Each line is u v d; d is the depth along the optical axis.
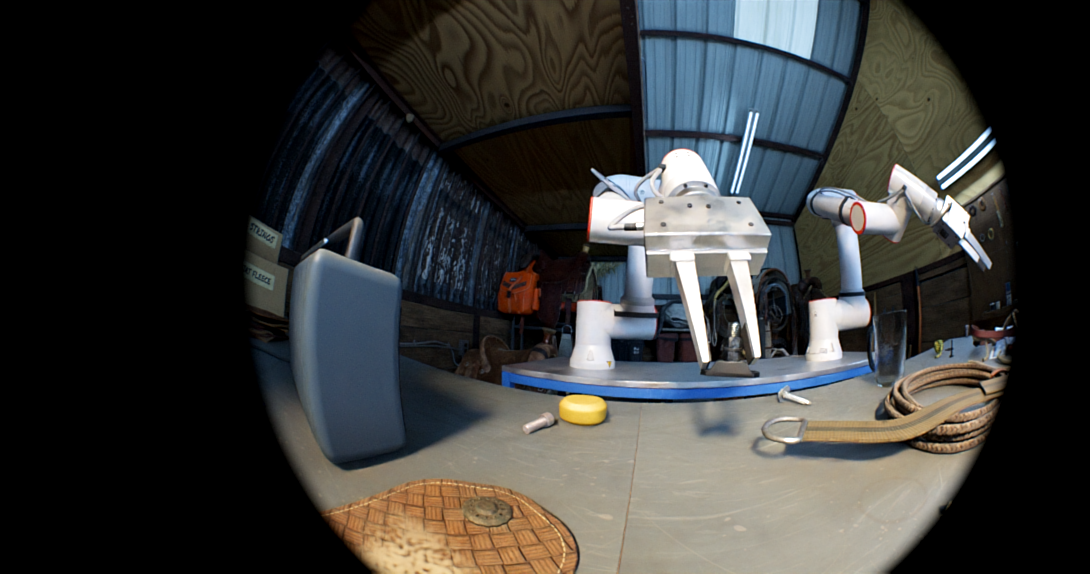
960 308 0.538
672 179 0.323
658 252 0.247
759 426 0.261
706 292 3.360
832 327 0.653
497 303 1.995
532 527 0.084
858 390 0.294
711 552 0.070
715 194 0.291
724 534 0.084
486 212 1.850
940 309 0.772
